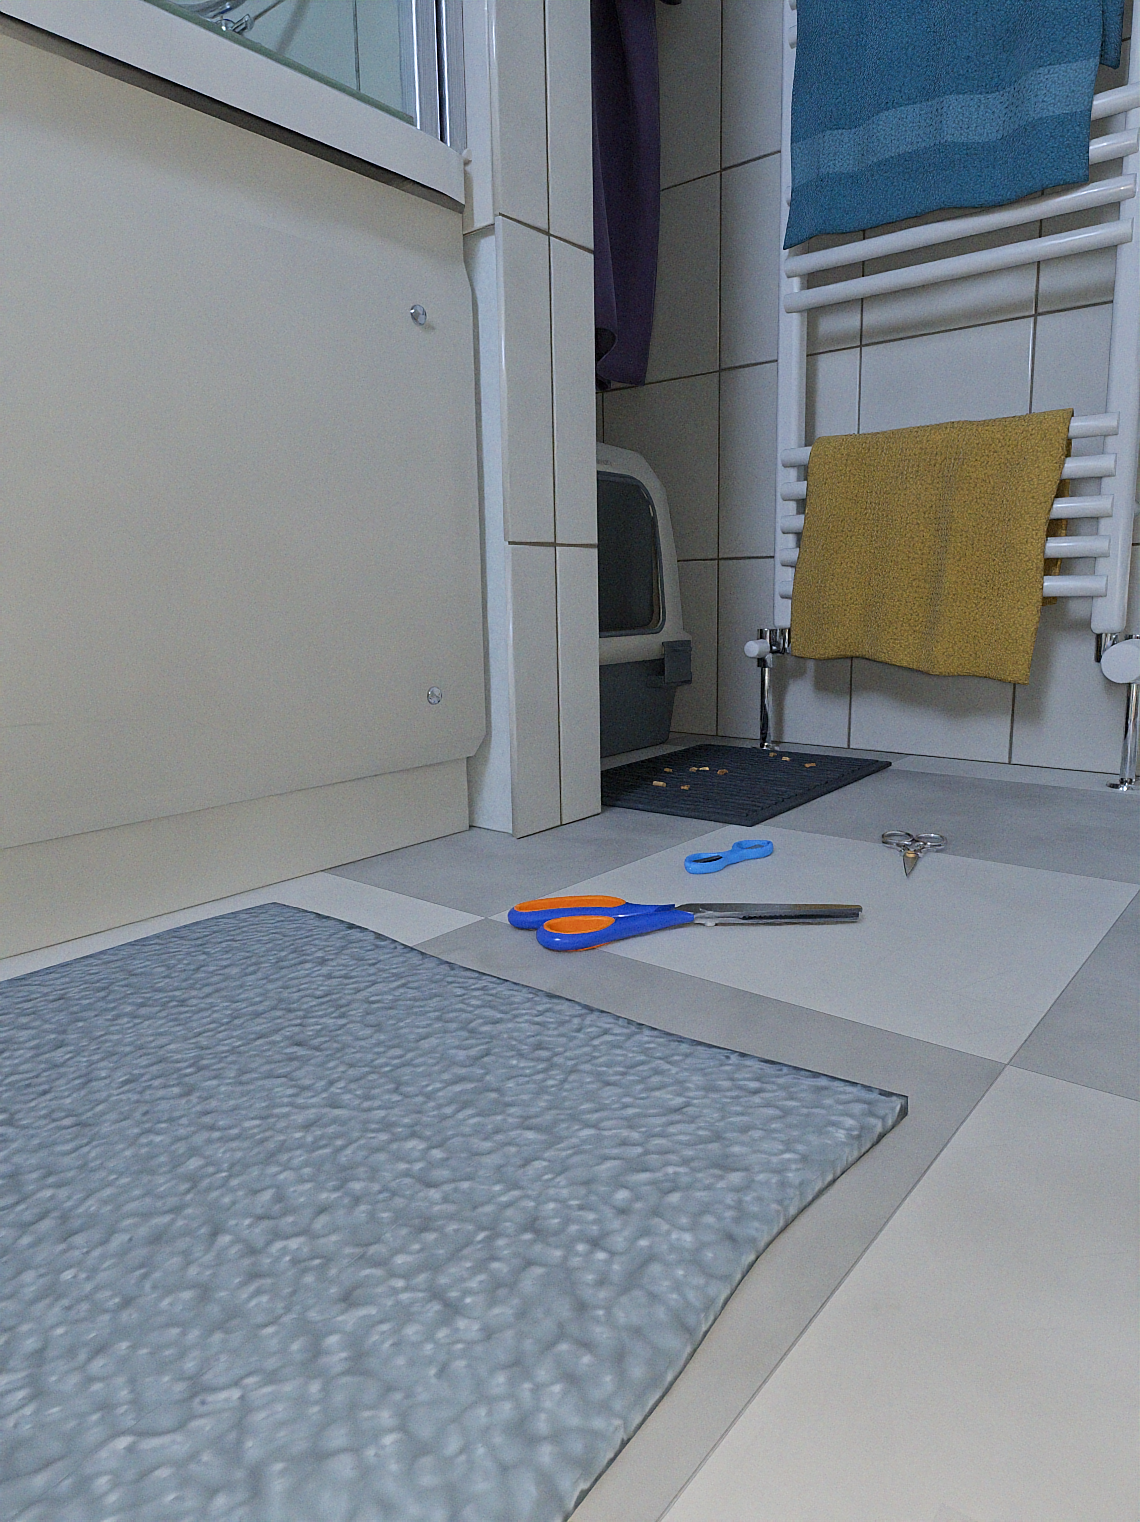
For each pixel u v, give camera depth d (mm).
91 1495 224
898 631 1102
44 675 556
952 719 1181
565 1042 439
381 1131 374
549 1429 236
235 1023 473
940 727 1191
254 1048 447
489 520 818
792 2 1095
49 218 535
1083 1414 249
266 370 647
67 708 568
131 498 585
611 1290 283
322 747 711
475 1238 309
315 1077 419
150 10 553
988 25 965
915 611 1093
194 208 598
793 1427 247
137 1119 388
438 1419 239
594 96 1230
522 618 815
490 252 776
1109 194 928
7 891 576
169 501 604
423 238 748
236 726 655
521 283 777
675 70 1292
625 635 1209
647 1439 244
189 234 597
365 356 707
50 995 500
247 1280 295
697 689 1408
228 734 650
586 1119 377
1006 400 1092
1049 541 1005
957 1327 280
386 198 718
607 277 1230
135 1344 271
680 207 1316
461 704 816
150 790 612
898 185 1037
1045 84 931
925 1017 481
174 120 591
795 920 611
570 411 838
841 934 597
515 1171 346
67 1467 232
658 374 1375
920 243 1047
